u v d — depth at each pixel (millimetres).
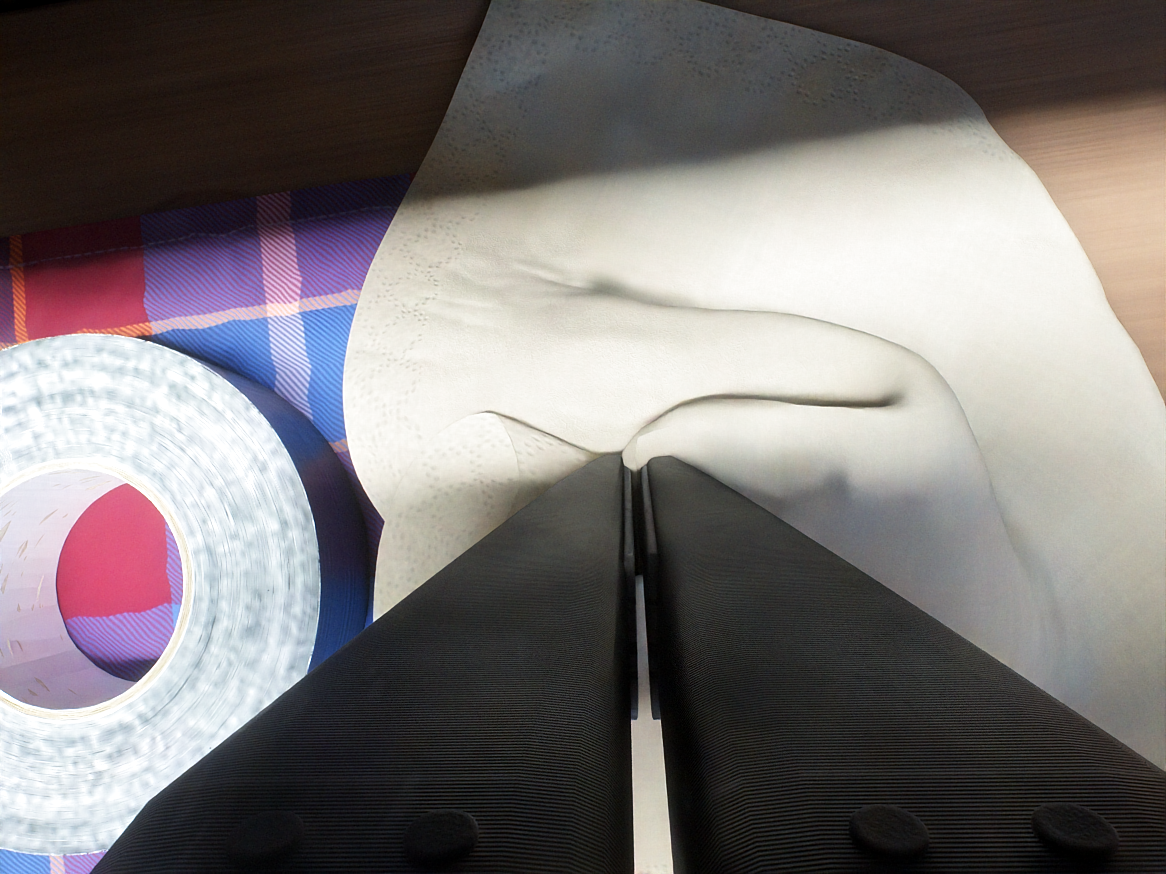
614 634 82
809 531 156
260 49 239
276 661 188
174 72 240
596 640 79
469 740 62
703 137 226
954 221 211
